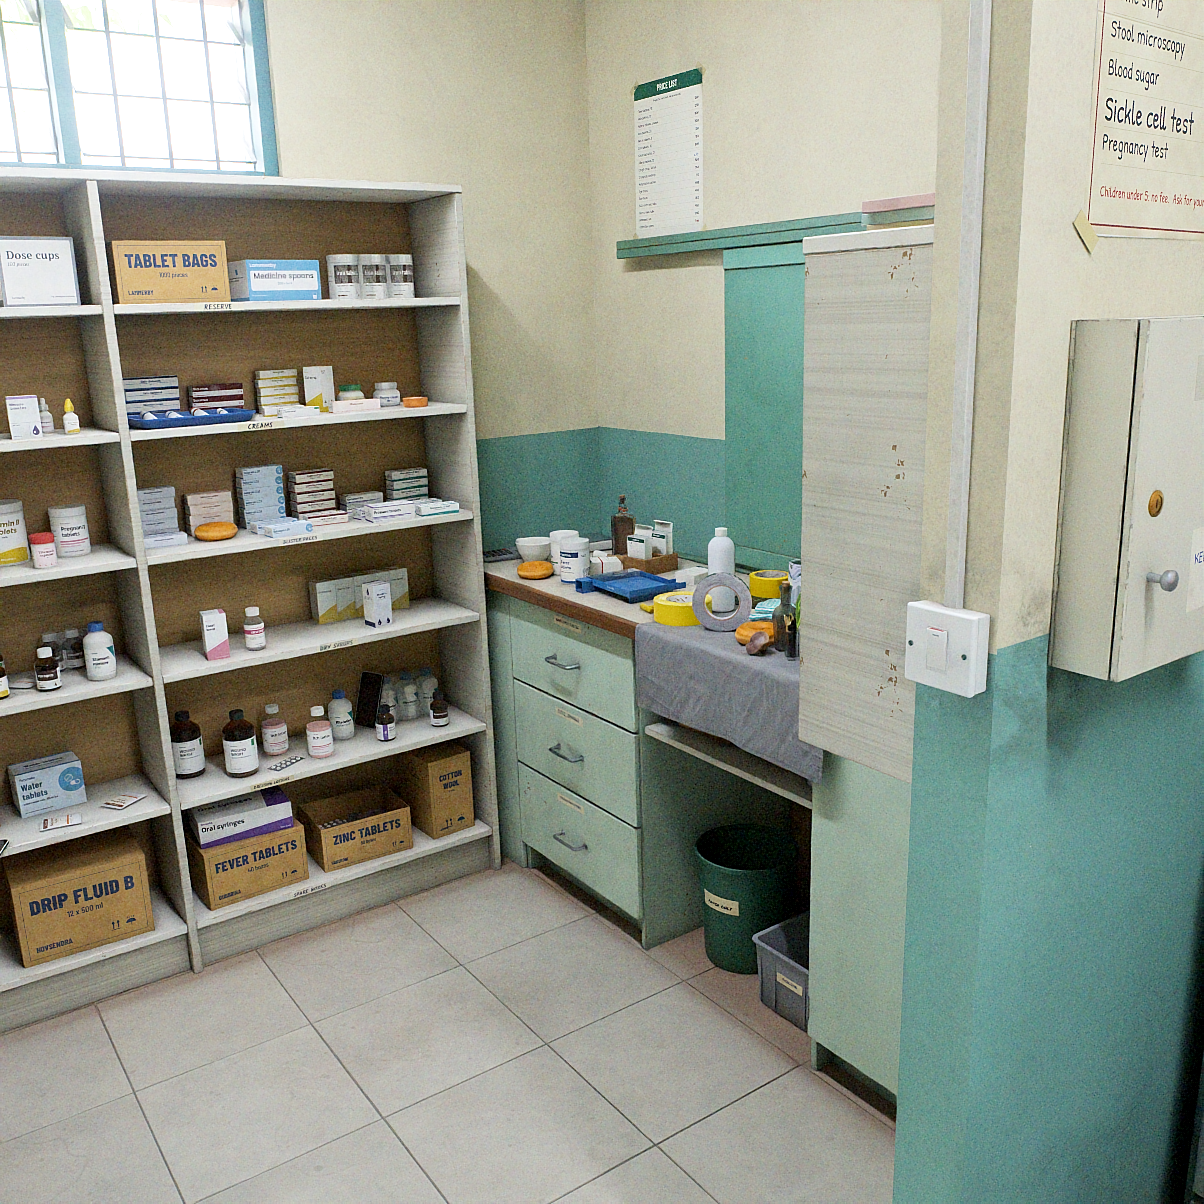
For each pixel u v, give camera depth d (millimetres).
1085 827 1304
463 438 3034
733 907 2712
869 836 2125
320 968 2852
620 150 3252
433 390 3132
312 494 2984
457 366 2994
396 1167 2167
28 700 2507
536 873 3309
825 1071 2402
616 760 2812
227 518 2864
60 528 2599
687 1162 2156
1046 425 1110
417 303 2852
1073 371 1108
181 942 2836
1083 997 1381
